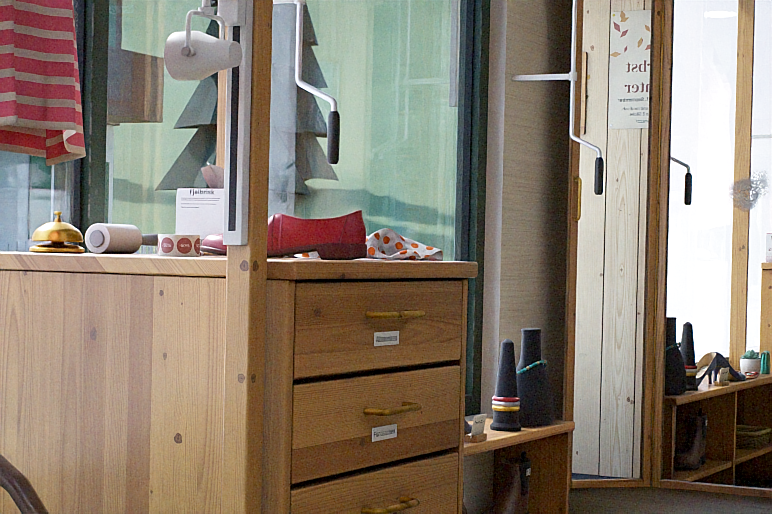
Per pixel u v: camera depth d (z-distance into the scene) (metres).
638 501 4.850
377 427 2.540
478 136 4.494
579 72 4.678
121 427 2.436
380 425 2.550
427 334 2.690
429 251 2.739
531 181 4.707
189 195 2.955
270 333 2.307
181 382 2.382
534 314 4.753
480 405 4.548
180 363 2.383
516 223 4.618
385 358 2.559
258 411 2.273
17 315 2.536
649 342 4.757
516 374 4.263
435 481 2.731
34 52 2.067
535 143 4.726
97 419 2.458
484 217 4.540
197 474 2.368
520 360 4.304
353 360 2.467
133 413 2.425
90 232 2.717
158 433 2.402
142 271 2.410
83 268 2.465
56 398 2.497
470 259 4.504
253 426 2.263
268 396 2.308
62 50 2.088
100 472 2.455
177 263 2.379
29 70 2.062
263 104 2.265
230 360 2.263
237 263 2.258
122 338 2.435
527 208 4.686
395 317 2.505
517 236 4.626
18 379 2.534
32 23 2.059
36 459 2.516
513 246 4.603
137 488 2.421
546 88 4.790
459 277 2.767
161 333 2.400
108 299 2.449
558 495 4.417
